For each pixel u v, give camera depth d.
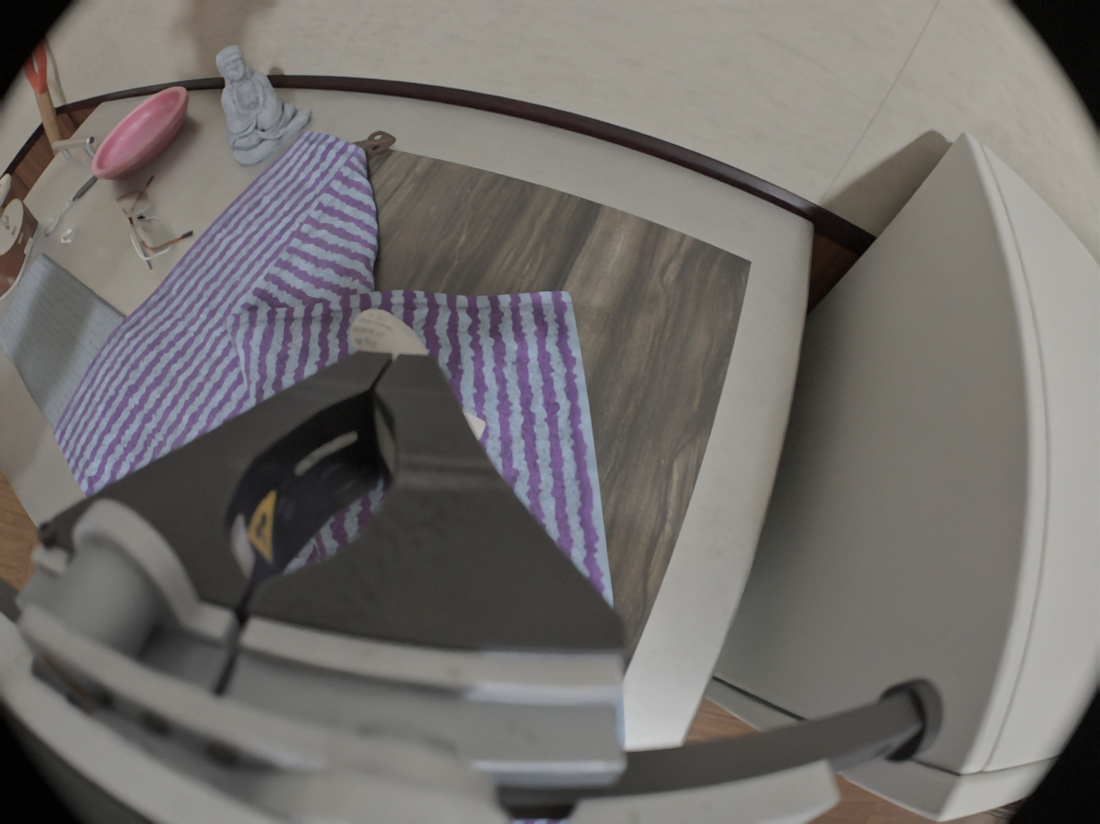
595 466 0.221
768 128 0.242
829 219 0.278
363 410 0.096
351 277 0.239
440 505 0.065
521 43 0.251
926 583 0.126
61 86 0.339
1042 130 0.118
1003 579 0.089
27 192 0.436
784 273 0.268
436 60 0.281
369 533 0.058
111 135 0.293
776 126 0.238
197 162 0.300
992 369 0.123
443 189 0.278
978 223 0.140
